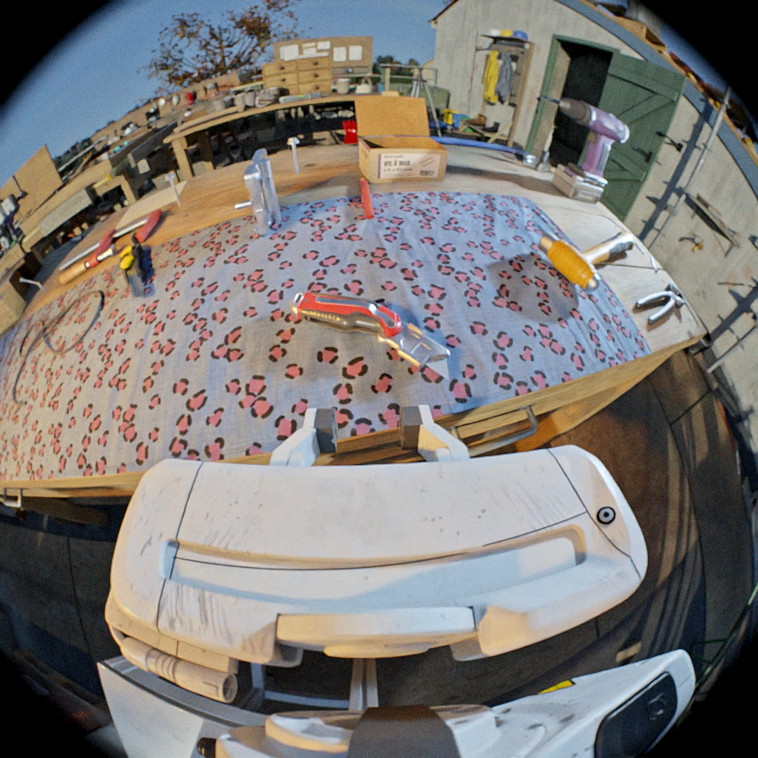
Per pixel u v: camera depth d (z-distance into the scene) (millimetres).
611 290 329
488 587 66
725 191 623
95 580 676
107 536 806
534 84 1935
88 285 332
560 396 370
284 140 2209
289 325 277
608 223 455
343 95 1158
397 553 76
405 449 147
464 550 76
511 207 418
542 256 349
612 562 57
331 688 614
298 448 127
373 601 65
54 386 236
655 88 603
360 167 468
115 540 806
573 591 51
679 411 1133
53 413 218
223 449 216
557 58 1425
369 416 234
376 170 413
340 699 515
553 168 561
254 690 489
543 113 2186
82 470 192
